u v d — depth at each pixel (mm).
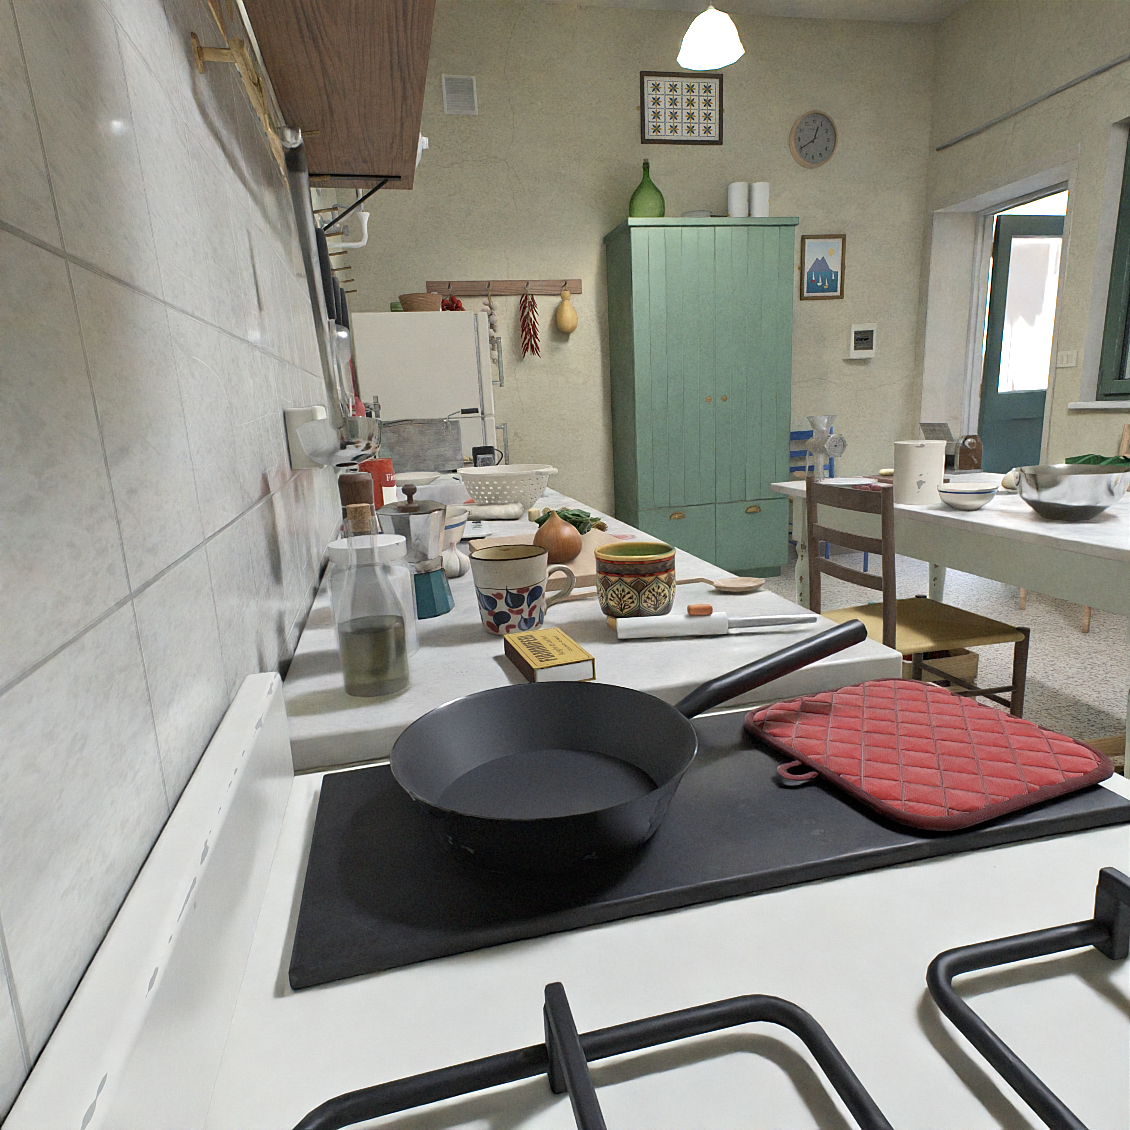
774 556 4571
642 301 4077
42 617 269
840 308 4841
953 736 543
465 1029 340
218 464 562
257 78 685
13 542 255
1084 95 3755
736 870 421
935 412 5036
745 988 355
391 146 1506
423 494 2467
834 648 586
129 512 365
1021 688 2089
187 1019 287
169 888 304
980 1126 288
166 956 272
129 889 324
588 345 4515
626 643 785
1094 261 3765
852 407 5000
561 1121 296
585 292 4449
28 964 241
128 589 354
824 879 430
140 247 431
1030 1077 288
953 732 549
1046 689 2802
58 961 260
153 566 392
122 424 369
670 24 4270
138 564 370
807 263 4722
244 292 758
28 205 295
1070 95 3825
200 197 604
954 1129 287
